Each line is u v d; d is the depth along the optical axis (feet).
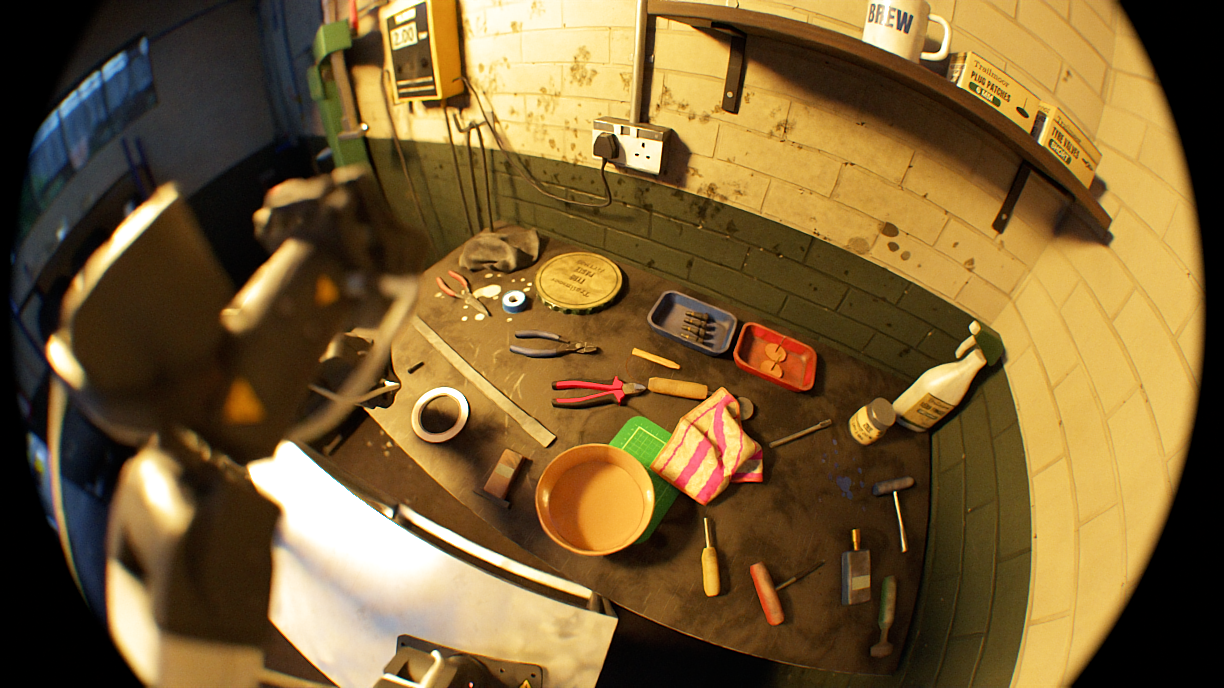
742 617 0.994
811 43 0.863
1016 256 0.976
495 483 1.405
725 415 1.595
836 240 1.724
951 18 0.585
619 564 1.208
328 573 0.943
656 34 1.491
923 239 1.372
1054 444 0.488
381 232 0.512
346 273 0.467
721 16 0.914
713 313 2.232
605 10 1.500
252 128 4.915
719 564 1.190
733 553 1.223
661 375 1.943
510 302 2.255
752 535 1.277
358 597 0.907
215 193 4.609
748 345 2.103
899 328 1.764
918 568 0.950
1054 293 0.702
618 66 1.729
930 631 0.603
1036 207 0.755
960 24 0.570
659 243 2.465
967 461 1.104
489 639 0.907
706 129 1.748
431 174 3.356
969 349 1.464
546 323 2.206
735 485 1.467
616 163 2.041
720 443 1.569
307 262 0.401
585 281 2.433
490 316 2.234
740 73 1.417
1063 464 0.386
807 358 1.985
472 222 3.515
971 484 0.981
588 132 2.148
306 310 0.379
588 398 1.774
